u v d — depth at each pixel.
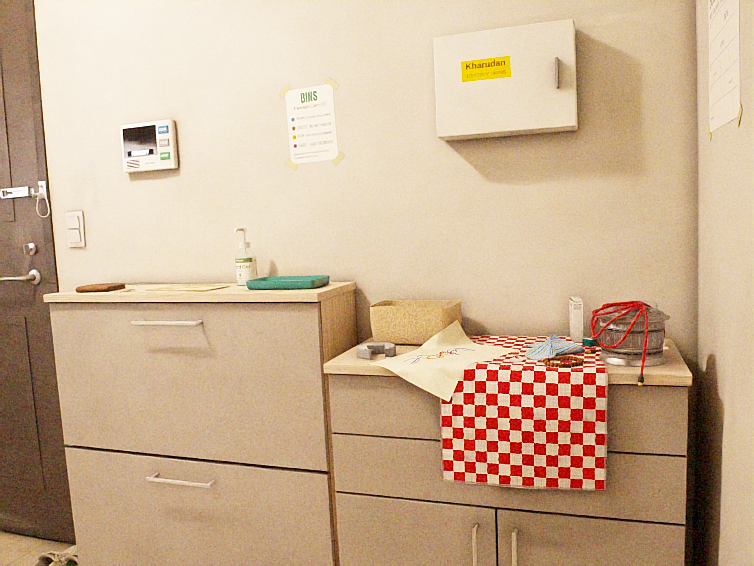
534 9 1.563
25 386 2.275
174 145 1.932
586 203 1.576
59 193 2.121
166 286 1.862
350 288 1.751
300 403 1.609
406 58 1.683
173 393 1.736
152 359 1.746
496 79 1.525
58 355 1.860
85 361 1.827
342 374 1.440
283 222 1.856
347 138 1.762
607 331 1.307
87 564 1.921
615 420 1.254
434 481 1.395
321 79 1.768
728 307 1.155
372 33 1.705
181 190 1.959
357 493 1.471
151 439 1.780
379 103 1.721
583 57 1.539
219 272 1.947
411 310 1.573
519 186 1.625
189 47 1.894
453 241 1.698
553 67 1.480
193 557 1.780
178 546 1.793
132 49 1.961
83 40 2.019
